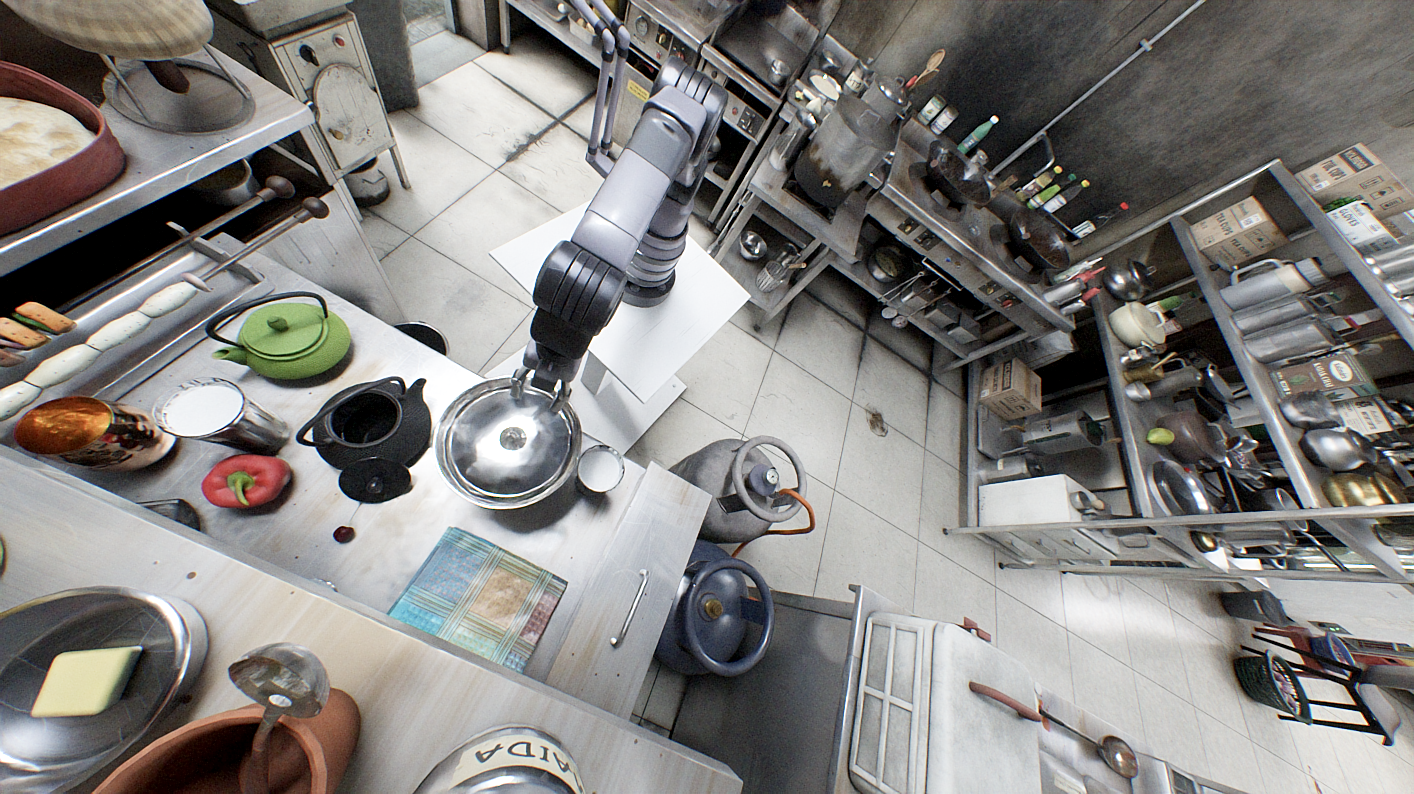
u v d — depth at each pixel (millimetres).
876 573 1914
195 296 638
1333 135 1614
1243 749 2468
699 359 1994
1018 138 2005
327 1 1096
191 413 494
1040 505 1852
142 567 223
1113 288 2142
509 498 537
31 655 197
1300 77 1535
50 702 186
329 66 1189
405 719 240
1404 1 1336
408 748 236
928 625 724
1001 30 1741
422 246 1662
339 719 199
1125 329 1949
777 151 1573
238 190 748
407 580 608
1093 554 1806
